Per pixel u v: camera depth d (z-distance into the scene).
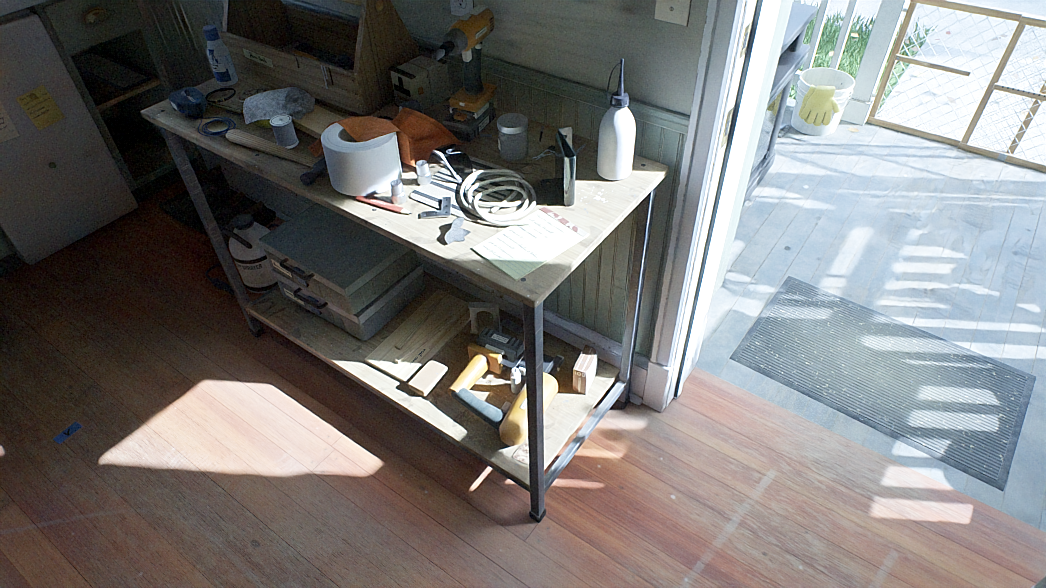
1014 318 2.266
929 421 1.966
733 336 2.237
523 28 1.522
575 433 1.973
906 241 2.572
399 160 1.419
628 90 1.452
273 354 2.229
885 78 3.059
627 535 1.741
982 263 2.470
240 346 2.259
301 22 1.898
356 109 1.638
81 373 2.189
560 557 1.703
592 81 1.495
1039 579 1.634
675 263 1.641
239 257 2.324
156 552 1.738
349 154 1.331
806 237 2.604
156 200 2.892
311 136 1.593
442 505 1.816
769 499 1.805
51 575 1.701
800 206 2.749
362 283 1.946
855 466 1.871
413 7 1.687
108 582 1.684
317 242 2.049
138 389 2.134
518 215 1.334
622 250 1.746
